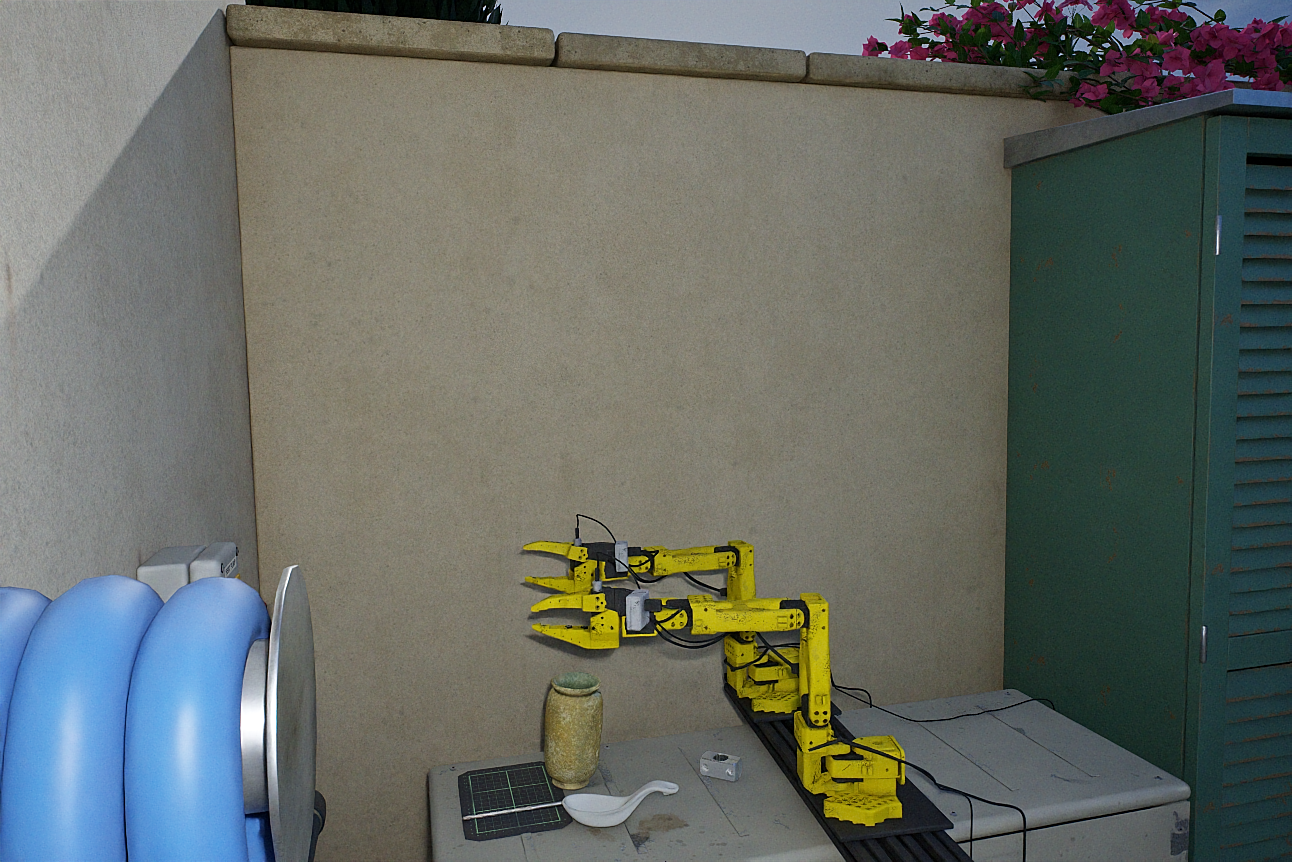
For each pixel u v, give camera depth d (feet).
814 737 3.343
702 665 5.686
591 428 5.378
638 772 3.986
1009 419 6.113
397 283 5.021
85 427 2.417
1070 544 5.591
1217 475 4.633
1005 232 6.024
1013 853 3.587
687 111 5.383
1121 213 5.090
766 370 5.646
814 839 3.416
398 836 5.261
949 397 6.008
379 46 4.796
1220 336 4.569
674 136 5.374
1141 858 3.762
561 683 3.906
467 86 5.038
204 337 3.876
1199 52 6.070
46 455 2.152
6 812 1.117
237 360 4.603
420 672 5.221
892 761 3.380
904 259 5.840
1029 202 5.833
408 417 5.092
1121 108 5.460
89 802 1.137
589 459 5.389
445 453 5.162
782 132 5.552
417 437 5.114
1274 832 4.943
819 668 3.305
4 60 2.009
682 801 3.722
